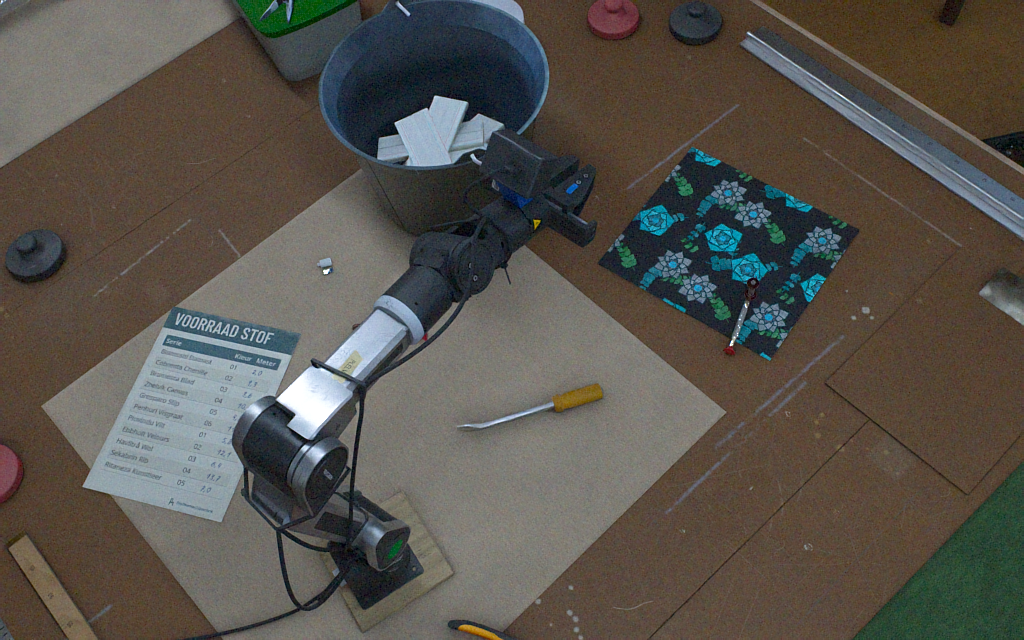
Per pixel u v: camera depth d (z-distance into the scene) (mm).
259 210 1623
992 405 1367
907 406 1374
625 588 1278
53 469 1415
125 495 1386
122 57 1819
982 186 1548
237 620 1289
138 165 1688
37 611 1314
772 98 1671
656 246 1535
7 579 1338
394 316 988
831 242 1518
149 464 1407
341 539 1092
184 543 1346
